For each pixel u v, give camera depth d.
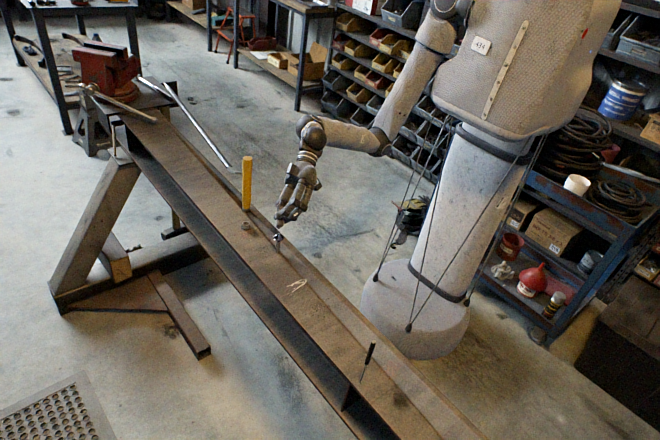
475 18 1.356
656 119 2.139
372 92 3.692
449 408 0.940
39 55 3.567
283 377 1.899
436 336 1.995
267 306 1.275
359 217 2.884
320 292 1.148
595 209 1.780
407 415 0.913
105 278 2.017
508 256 2.510
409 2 3.276
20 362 1.776
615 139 2.607
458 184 1.870
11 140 2.984
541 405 1.978
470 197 1.849
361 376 0.941
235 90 4.169
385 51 3.212
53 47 3.739
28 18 4.862
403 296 2.133
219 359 1.921
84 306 1.969
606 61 2.469
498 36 1.318
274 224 2.699
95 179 2.784
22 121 3.192
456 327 2.042
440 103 1.525
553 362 2.180
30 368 1.763
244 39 5.335
